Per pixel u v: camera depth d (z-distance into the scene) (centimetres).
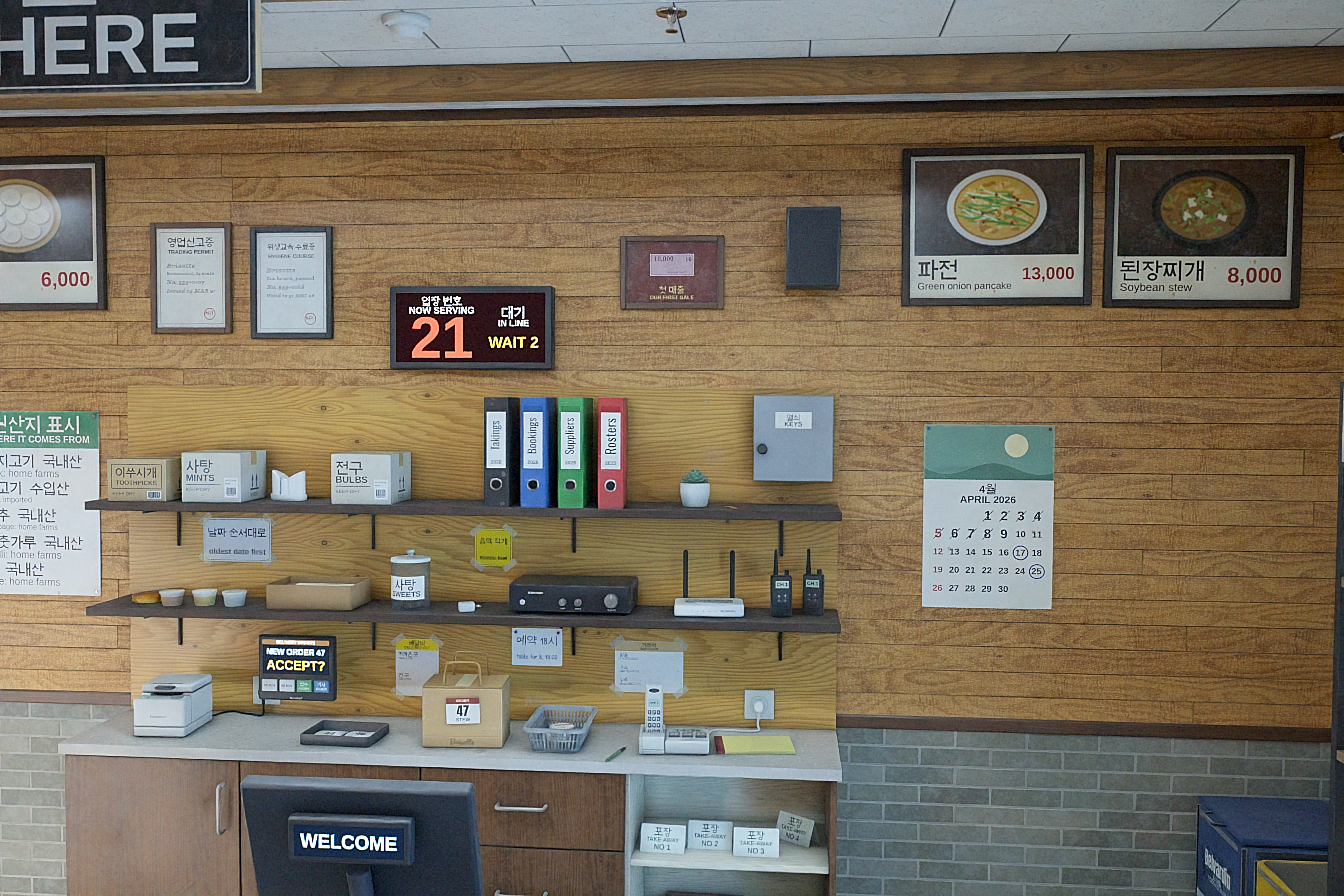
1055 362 341.3
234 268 363.0
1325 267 333.5
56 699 373.0
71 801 333.7
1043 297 339.1
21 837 376.7
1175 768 342.7
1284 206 332.9
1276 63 292.3
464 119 353.6
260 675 354.7
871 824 351.4
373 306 359.4
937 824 349.7
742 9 266.5
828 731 348.3
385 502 337.4
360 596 347.7
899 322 345.1
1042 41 289.4
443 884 177.4
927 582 346.6
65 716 373.7
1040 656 344.9
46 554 371.6
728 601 339.2
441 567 358.6
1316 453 335.6
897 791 350.3
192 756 328.8
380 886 178.6
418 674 360.3
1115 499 341.3
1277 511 337.2
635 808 333.4
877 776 350.7
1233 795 341.5
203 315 363.4
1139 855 344.5
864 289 345.6
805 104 342.9
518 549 356.1
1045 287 339.8
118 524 369.7
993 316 342.5
